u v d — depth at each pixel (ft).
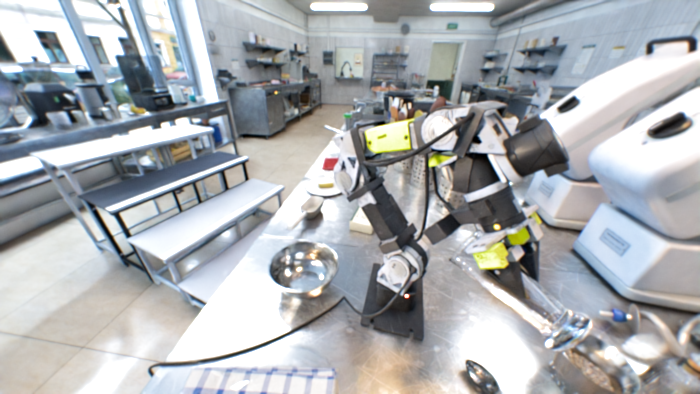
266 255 2.170
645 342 1.562
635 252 1.789
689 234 1.561
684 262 1.636
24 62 5.395
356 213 2.607
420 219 2.755
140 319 4.534
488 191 1.014
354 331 1.572
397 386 1.308
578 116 2.192
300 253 2.023
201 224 5.040
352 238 2.418
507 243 0.988
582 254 2.232
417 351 1.472
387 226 1.446
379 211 1.446
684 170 1.379
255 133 15.158
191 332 1.536
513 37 21.118
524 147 0.894
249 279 1.924
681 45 2.054
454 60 38.691
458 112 0.942
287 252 1.961
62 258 5.846
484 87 20.811
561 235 2.561
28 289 5.045
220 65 13.208
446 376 1.357
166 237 4.640
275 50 19.316
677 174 1.395
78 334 4.256
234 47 14.258
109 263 5.747
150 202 8.246
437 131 1.015
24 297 4.876
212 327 1.569
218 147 10.729
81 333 4.273
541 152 0.863
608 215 2.022
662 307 1.802
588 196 2.473
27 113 5.671
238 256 5.166
